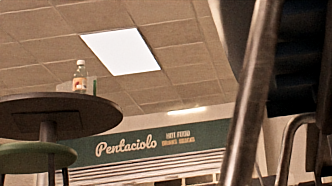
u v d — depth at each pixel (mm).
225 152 258
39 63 5910
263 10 295
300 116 706
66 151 1862
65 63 5975
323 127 621
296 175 7914
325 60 494
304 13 444
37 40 5405
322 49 506
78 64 2496
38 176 2325
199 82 7001
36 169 1983
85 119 2507
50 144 1816
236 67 668
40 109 2316
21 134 2591
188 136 7684
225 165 252
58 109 2343
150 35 5613
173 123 7801
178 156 7698
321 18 494
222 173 251
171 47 5939
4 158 1801
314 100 654
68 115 2405
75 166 7576
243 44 559
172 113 7873
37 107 2290
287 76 607
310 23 501
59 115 2390
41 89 6562
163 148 7624
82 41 5549
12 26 5090
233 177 247
